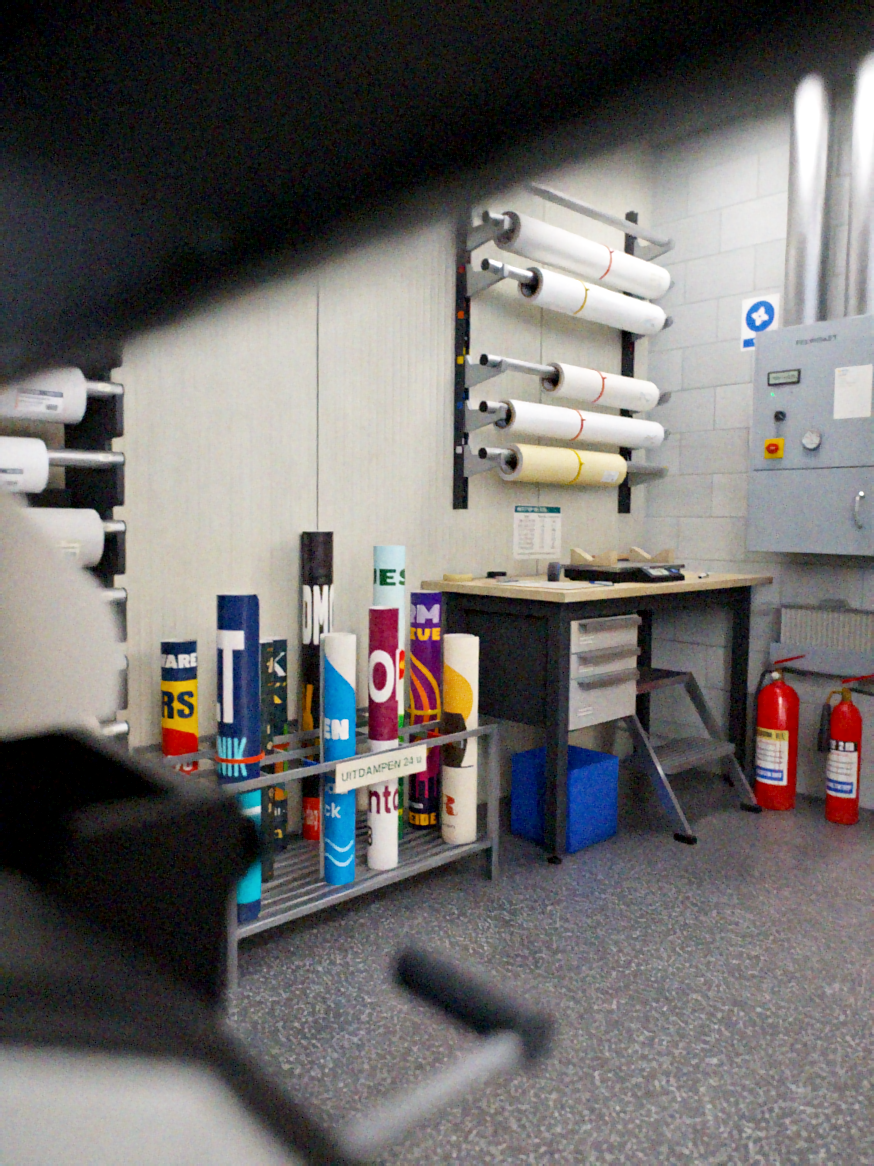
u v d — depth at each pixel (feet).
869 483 9.490
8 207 1.105
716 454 11.887
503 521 10.658
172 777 1.490
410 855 8.052
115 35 0.823
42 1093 0.556
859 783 10.089
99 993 0.793
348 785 7.083
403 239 0.418
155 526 7.551
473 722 8.265
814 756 11.089
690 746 10.452
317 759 8.276
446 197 0.405
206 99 0.712
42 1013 0.686
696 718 12.272
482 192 0.376
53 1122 0.526
